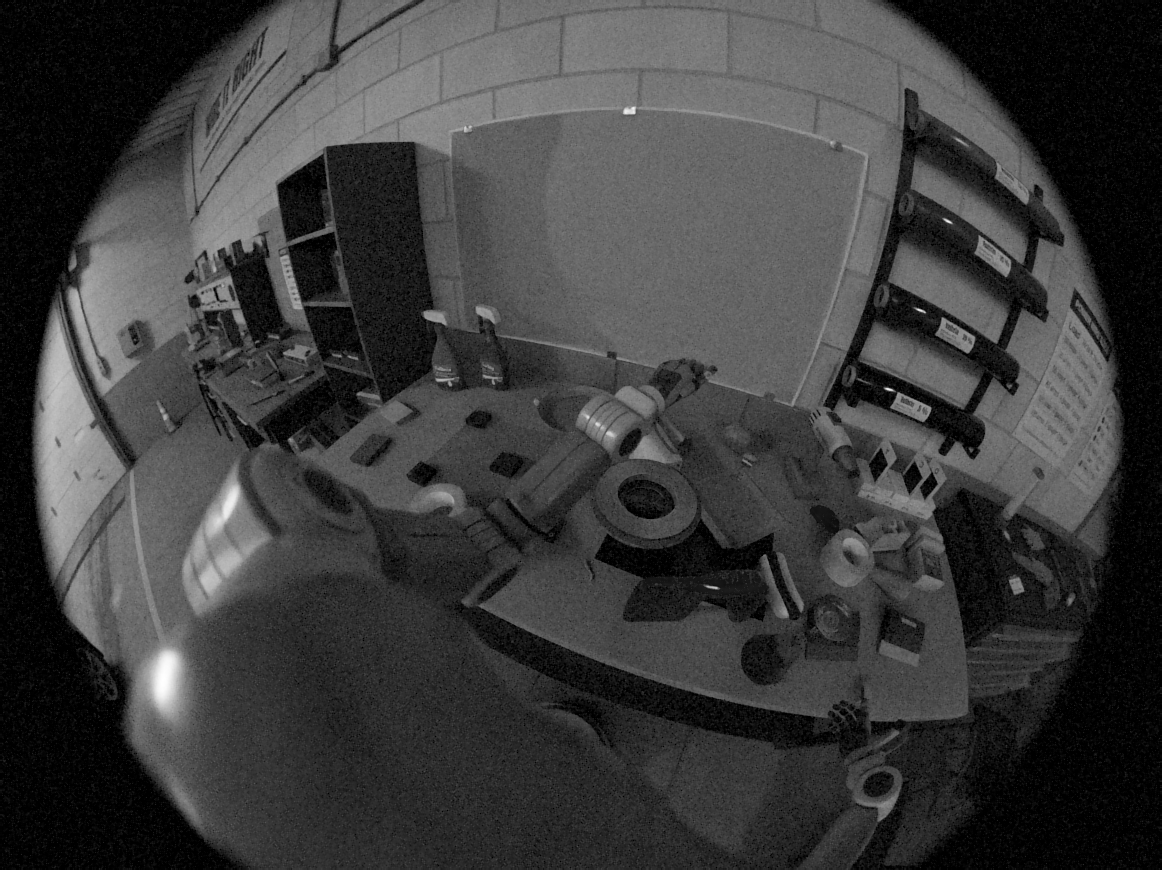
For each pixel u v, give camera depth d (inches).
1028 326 11.87
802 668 16.81
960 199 11.16
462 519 12.00
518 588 22.11
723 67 14.81
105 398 46.63
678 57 15.47
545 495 13.02
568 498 13.52
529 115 23.25
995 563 16.32
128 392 60.78
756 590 16.05
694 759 34.47
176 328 80.97
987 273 11.90
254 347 58.89
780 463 32.46
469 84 21.97
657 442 29.69
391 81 22.27
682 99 18.45
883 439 27.64
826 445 24.47
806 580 22.05
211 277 53.07
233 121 26.57
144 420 73.23
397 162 27.88
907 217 14.38
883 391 22.94
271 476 3.80
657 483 24.49
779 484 30.12
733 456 33.13
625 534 20.55
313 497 4.29
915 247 17.05
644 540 20.24
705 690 16.68
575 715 36.57
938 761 18.56
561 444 13.83
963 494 24.73
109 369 46.26
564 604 21.35
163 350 76.88
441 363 38.33
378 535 6.32
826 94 12.52
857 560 22.38
